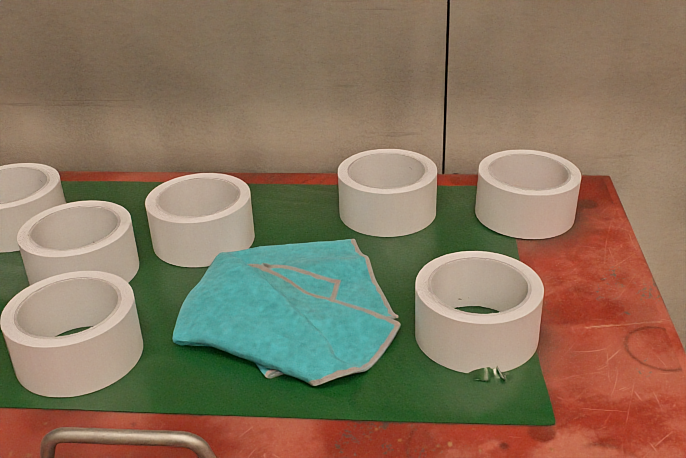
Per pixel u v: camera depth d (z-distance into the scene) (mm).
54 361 600
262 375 633
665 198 930
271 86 898
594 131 895
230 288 684
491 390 609
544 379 621
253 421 592
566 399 601
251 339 638
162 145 946
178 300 723
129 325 631
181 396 615
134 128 937
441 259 677
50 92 922
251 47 877
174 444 527
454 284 686
